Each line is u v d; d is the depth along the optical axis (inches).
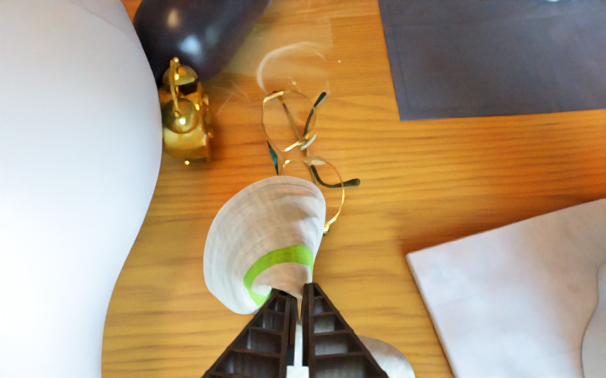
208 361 11.03
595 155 13.72
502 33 16.11
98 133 7.79
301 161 13.72
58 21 7.46
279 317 4.75
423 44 15.91
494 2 16.85
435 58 15.59
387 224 12.70
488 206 12.94
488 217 12.78
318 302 5.12
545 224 12.25
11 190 6.75
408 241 12.45
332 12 16.80
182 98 11.34
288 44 16.05
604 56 15.45
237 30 13.78
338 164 13.66
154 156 9.79
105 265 8.50
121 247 8.98
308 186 8.00
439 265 11.72
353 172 13.52
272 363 4.06
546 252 11.87
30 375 7.35
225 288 7.24
